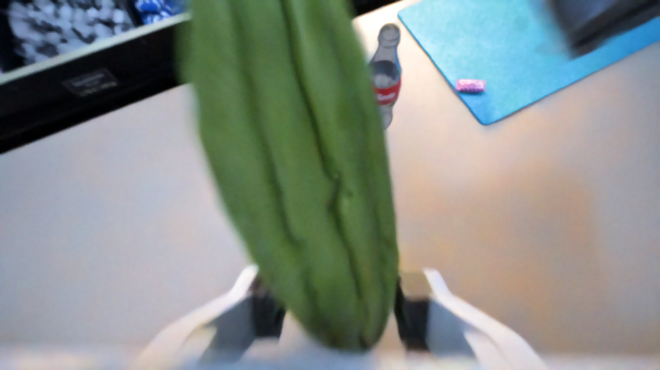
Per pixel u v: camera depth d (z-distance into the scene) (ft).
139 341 1.245
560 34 0.204
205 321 0.259
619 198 1.415
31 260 1.365
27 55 1.739
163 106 1.632
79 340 1.251
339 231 0.176
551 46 1.708
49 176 1.504
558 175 1.459
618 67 1.666
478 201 1.422
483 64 1.674
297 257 0.182
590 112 1.573
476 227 1.380
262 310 0.308
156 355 0.198
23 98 1.692
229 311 0.281
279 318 0.320
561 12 0.195
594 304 1.263
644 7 0.192
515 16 1.788
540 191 1.433
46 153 1.548
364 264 0.195
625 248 1.337
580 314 1.251
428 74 1.672
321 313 0.227
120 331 1.259
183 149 1.542
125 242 1.385
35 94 1.702
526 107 1.590
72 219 1.427
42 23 1.712
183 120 1.600
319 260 0.176
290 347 1.228
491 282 1.299
